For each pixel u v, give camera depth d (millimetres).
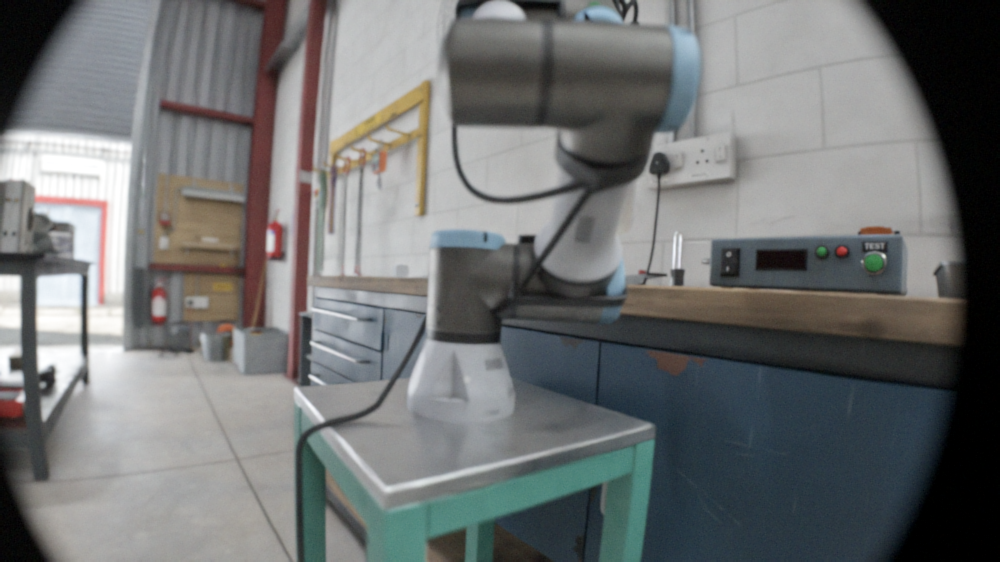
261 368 3666
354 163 2844
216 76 4666
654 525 526
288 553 1254
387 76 2580
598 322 484
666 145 1151
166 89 4359
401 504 302
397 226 2437
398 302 1082
